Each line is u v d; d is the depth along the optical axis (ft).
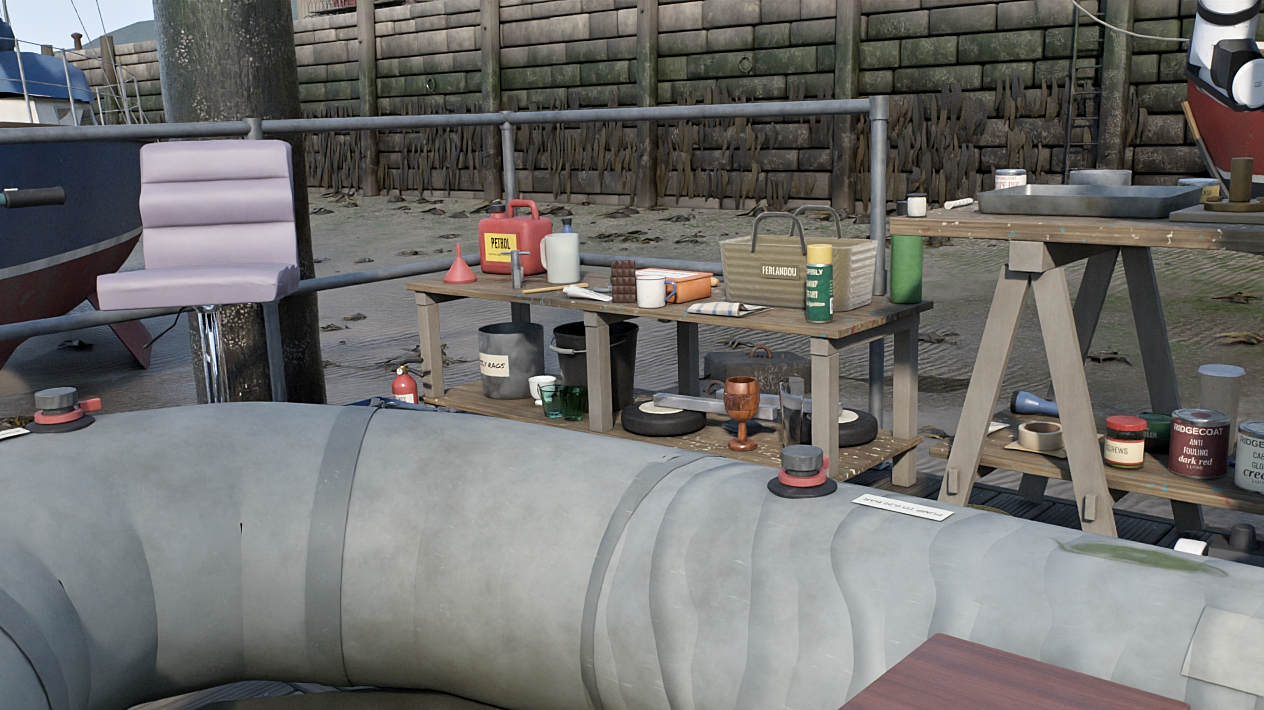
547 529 4.291
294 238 9.927
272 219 9.914
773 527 3.906
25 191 8.040
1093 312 9.308
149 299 8.608
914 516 3.795
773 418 10.399
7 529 3.863
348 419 4.760
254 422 4.694
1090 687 2.932
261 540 4.401
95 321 10.136
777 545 3.836
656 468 4.411
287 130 11.376
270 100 11.819
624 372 11.693
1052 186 8.897
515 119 13.437
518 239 12.623
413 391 12.317
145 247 9.767
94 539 4.075
